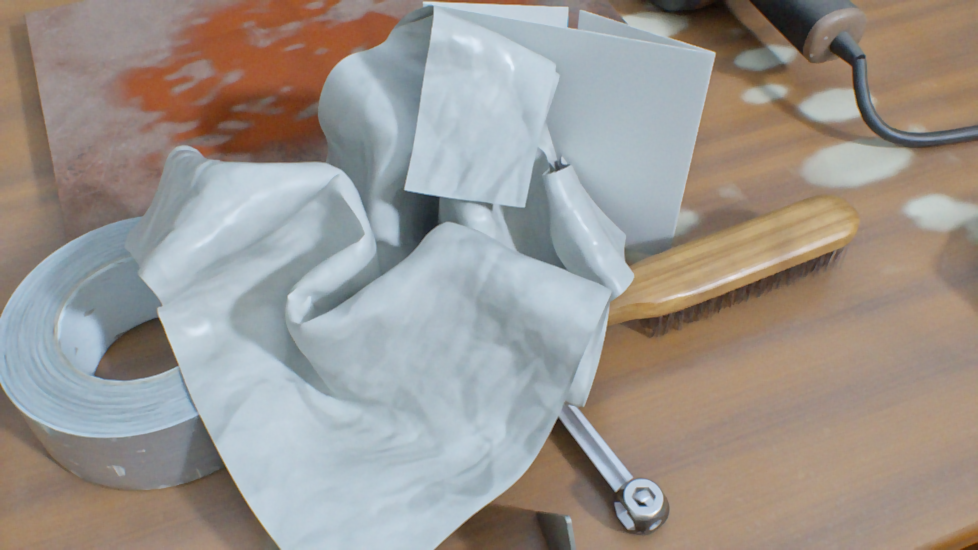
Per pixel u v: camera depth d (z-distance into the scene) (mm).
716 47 657
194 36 625
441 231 392
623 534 420
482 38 426
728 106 615
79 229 511
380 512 382
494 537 419
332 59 611
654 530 418
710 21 678
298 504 385
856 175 573
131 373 474
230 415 399
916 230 544
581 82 453
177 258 367
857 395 470
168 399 407
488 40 427
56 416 401
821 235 490
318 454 403
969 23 679
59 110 576
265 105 581
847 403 466
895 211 554
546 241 465
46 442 419
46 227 539
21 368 417
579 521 424
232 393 407
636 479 417
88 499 429
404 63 469
